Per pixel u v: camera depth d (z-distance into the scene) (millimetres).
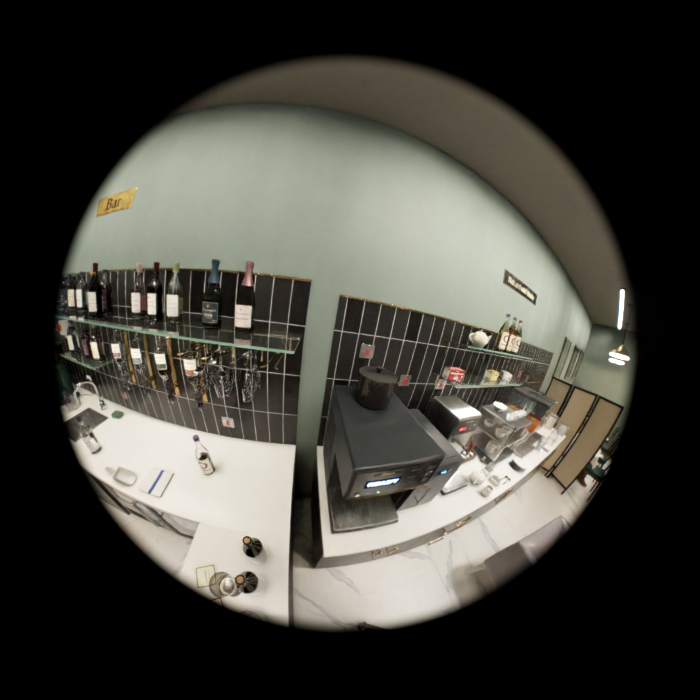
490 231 849
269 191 609
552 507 758
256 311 762
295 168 591
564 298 1270
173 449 658
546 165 344
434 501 684
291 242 707
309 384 924
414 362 1000
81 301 350
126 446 484
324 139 554
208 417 865
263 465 806
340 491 677
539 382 1568
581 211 418
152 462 510
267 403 907
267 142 509
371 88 330
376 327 892
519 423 859
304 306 798
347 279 803
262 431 956
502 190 733
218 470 671
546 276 1082
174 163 415
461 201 762
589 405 960
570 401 1214
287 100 403
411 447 478
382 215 735
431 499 658
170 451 635
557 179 370
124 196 367
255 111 410
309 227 700
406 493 601
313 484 1073
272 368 855
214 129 400
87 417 451
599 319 1571
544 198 565
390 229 762
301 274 759
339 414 635
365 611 351
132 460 442
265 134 487
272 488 679
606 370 1518
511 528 757
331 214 698
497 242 881
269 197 619
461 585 421
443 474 573
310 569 630
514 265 962
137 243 504
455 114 358
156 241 540
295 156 568
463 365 1097
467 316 993
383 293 853
